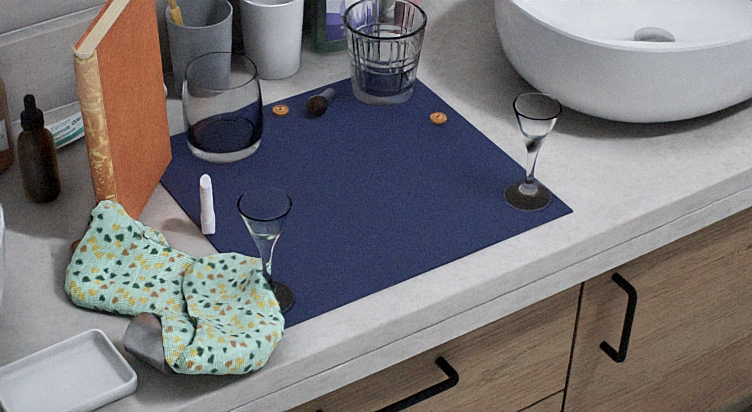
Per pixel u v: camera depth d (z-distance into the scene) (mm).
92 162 1272
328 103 1510
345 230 1355
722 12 1672
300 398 1248
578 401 1565
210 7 1527
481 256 1331
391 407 1316
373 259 1321
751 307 1676
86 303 1253
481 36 1654
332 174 1426
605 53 1405
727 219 1532
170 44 1501
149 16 1314
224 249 1329
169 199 1393
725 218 1528
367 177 1423
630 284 1449
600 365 1549
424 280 1302
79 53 1195
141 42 1304
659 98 1440
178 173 1423
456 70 1593
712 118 1527
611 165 1452
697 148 1480
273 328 1200
